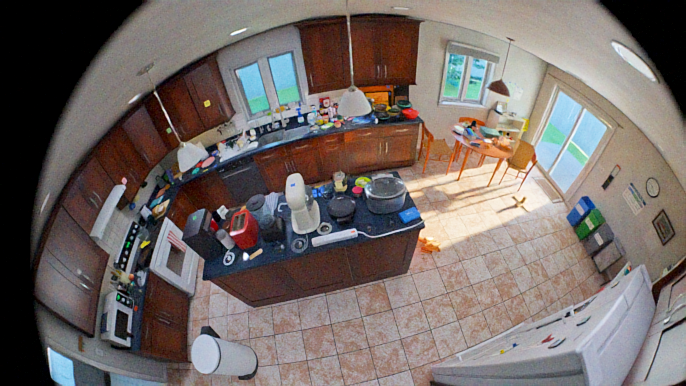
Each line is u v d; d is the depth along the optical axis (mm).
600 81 506
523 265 2381
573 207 2594
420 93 2627
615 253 1818
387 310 2172
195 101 1491
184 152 771
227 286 1610
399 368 1872
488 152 2413
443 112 2993
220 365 1297
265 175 2638
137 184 1431
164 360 1531
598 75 407
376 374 1849
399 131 2608
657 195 798
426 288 2280
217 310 2148
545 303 2099
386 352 1955
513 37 980
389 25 1418
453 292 2246
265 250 1487
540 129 3024
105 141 655
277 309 2179
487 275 2332
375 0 628
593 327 371
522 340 962
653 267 1074
